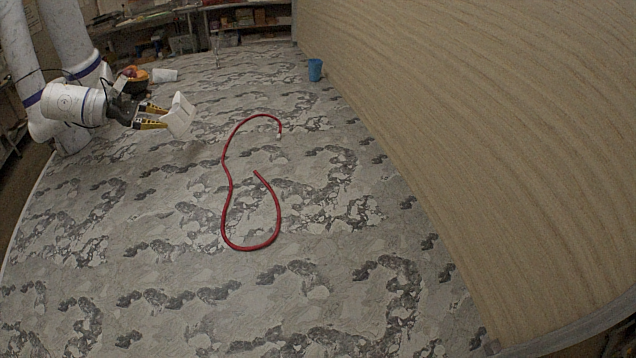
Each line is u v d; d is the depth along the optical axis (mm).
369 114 787
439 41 407
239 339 373
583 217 164
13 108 1965
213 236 525
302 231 539
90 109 463
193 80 1116
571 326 142
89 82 634
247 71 1172
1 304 292
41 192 590
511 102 280
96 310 372
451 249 476
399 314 399
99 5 2304
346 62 874
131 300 403
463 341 337
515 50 242
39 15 1902
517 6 203
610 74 89
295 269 475
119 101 514
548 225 230
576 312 145
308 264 483
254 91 1007
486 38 291
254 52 1400
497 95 306
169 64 1325
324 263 484
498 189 337
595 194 144
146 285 431
